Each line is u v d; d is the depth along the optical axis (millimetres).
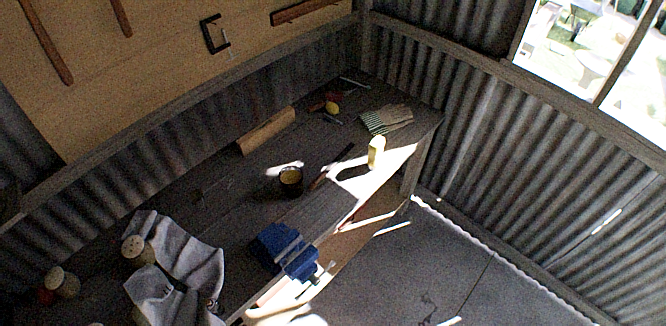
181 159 1198
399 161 1222
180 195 1102
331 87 1543
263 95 1364
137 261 853
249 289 877
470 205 1788
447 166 1757
